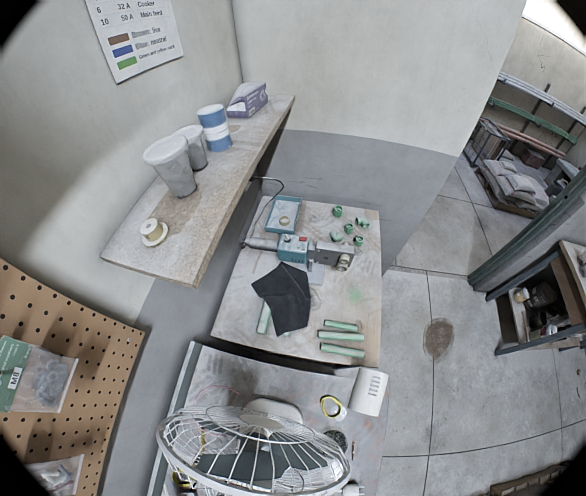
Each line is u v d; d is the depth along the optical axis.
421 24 0.379
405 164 0.782
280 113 0.518
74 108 0.177
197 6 0.310
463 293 1.508
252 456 0.216
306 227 0.925
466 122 0.567
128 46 0.214
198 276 0.256
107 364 0.260
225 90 0.546
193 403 0.489
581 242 0.749
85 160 0.218
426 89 0.529
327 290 0.757
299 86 0.622
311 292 0.755
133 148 0.302
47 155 0.161
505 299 1.433
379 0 0.358
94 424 0.208
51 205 0.180
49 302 0.171
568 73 1.424
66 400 0.172
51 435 0.131
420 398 1.098
